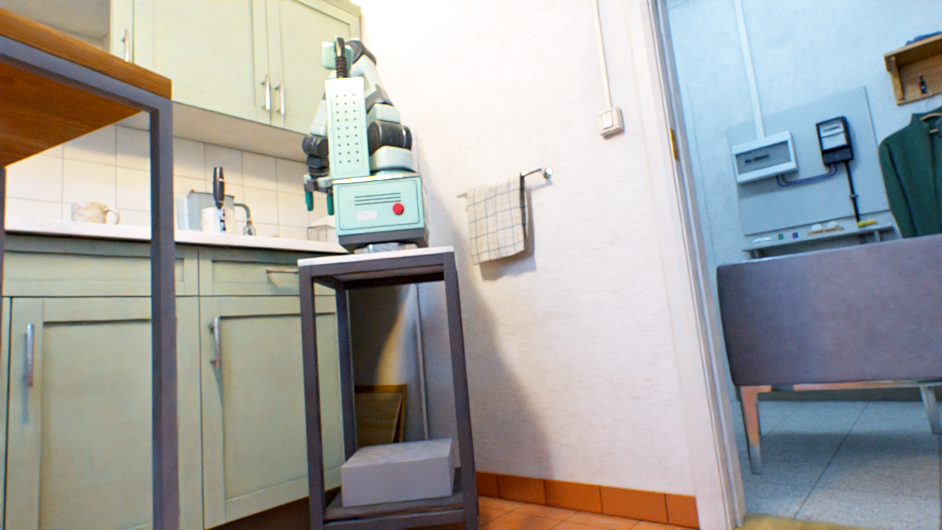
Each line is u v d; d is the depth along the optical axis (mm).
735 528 1379
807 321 1781
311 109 2218
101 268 1335
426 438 2058
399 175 1540
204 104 1871
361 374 2329
